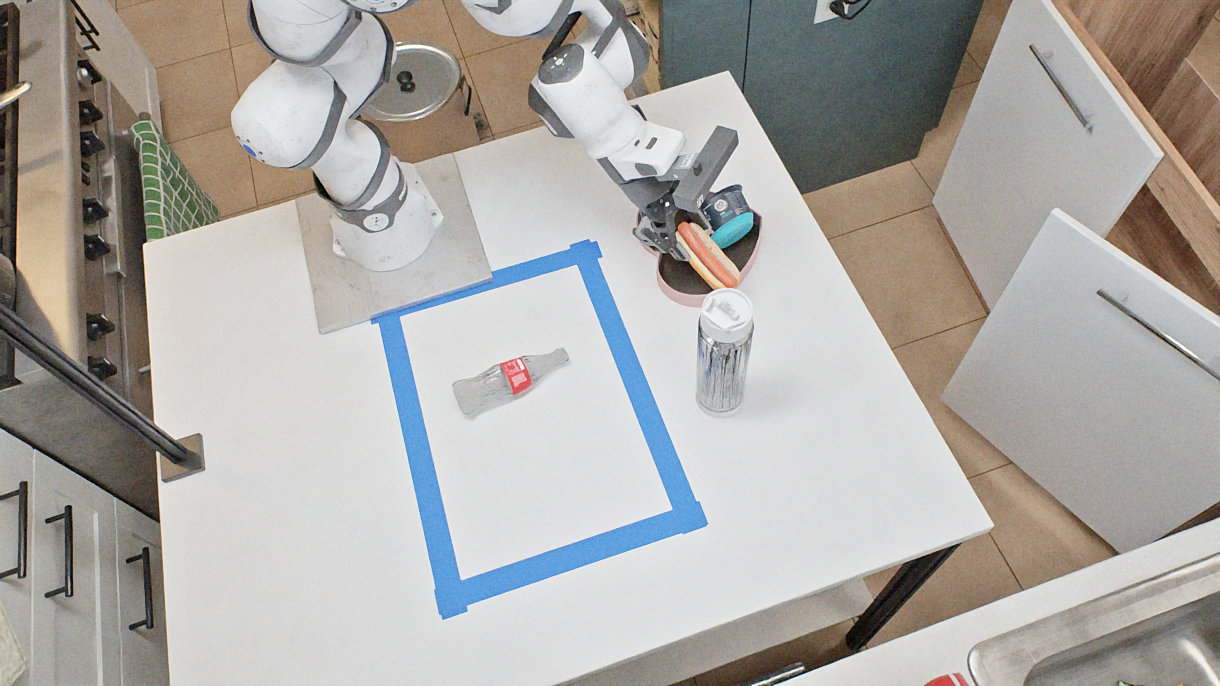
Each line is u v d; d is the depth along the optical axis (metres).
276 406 1.312
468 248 1.416
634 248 1.408
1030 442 1.874
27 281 1.423
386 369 1.330
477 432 1.264
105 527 1.620
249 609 1.160
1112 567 1.057
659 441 1.235
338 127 1.147
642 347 1.315
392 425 1.281
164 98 2.928
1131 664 1.183
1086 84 1.622
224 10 3.135
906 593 1.450
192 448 1.274
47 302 1.398
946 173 2.235
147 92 2.704
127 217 1.809
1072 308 1.539
